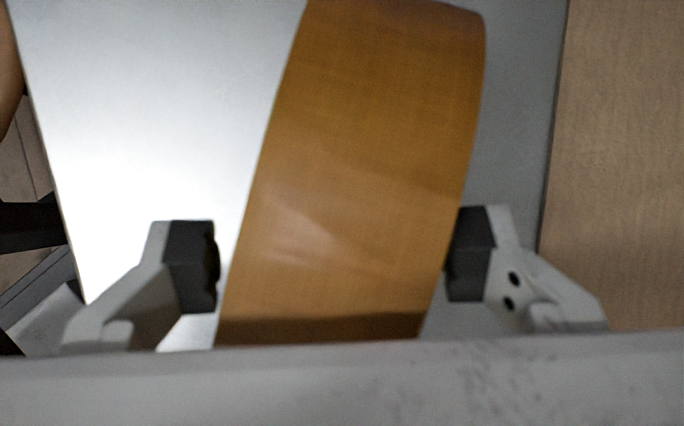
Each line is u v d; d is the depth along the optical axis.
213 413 0.109
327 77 0.143
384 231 0.140
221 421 0.108
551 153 0.266
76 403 0.111
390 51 0.149
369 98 0.143
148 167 0.268
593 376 0.110
